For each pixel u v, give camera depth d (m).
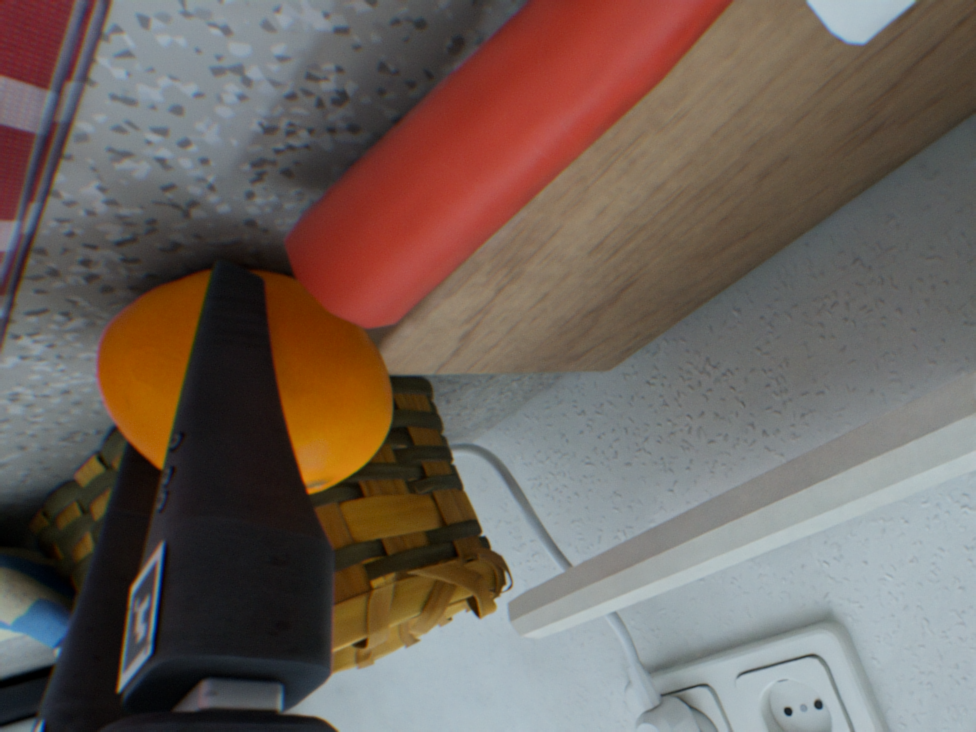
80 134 0.117
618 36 0.103
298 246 0.143
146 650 0.094
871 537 0.292
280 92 0.124
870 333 0.264
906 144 0.214
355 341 0.167
